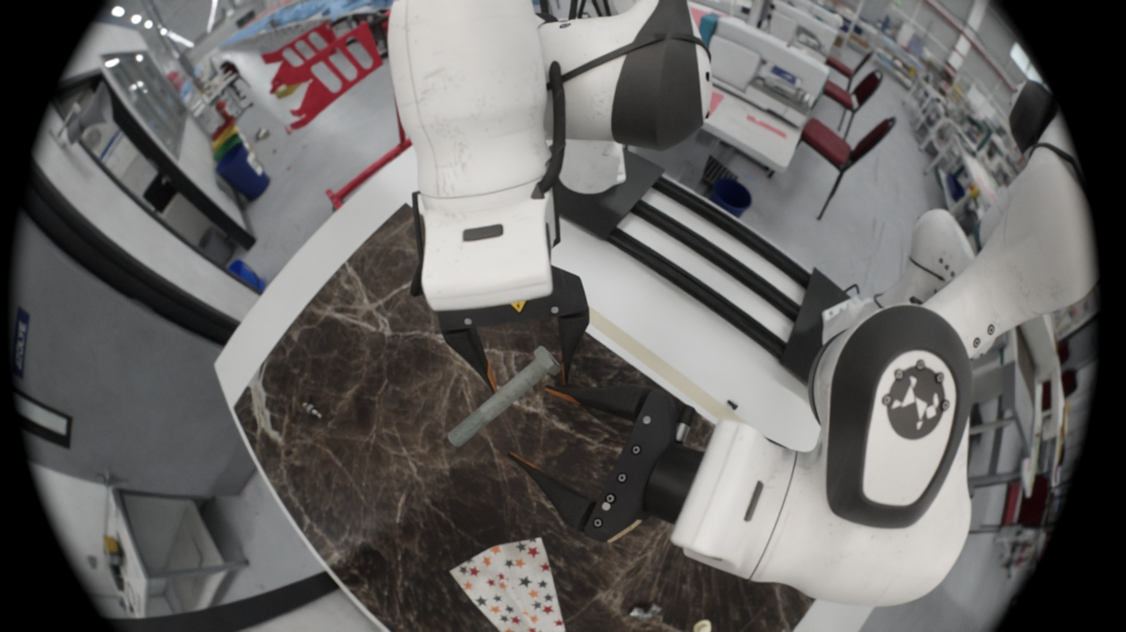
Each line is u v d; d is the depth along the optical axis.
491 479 0.541
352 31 0.815
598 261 0.702
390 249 0.744
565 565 0.473
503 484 0.536
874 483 0.084
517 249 0.154
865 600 0.070
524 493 0.529
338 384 0.618
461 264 0.151
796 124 1.069
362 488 0.532
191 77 1.634
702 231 0.724
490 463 0.552
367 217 0.796
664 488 0.179
